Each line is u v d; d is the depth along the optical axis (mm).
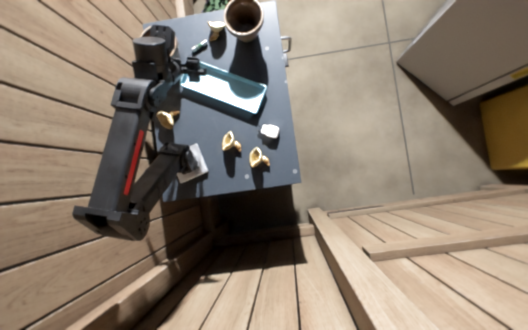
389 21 1874
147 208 607
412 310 445
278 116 892
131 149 518
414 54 1658
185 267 1069
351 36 1886
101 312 613
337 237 979
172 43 632
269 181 885
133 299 716
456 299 503
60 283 557
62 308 555
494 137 1723
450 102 1800
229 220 1886
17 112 516
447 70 1578
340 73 1880
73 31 696
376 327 415
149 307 784
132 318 701
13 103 511
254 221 1875
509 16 1093
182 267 1042
